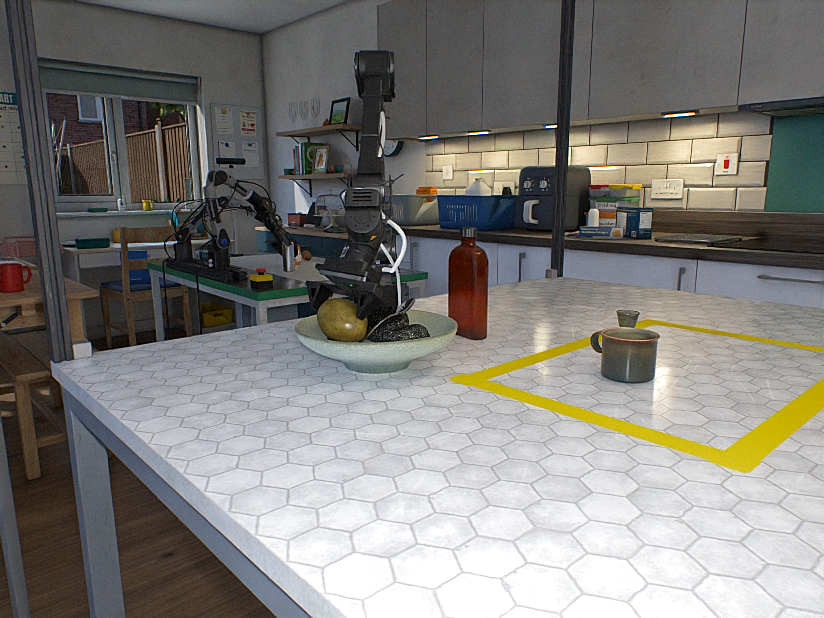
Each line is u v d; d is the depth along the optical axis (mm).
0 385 3522
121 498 2229
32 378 2241
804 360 1021
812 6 1939
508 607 422
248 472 624
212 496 576
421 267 3164
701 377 931
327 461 649
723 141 2546
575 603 426
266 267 3159
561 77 1866
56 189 4461
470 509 551
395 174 4120
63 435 2438
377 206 1013
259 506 557
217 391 875
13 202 4135
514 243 2661
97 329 4597
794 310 1436
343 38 4335
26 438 2343
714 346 1113
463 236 1151
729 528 519
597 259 2396
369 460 651
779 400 830
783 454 662
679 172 2699
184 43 4736
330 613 433
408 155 3999
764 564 469
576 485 595
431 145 3819
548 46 2669
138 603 1663
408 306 1027
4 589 1723
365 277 982
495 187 3473
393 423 753
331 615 432
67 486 2320
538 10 2681
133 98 4591
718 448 678
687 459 651
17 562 1248
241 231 5282
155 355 1065
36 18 4072
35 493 2268
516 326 1279
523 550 488
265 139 5309
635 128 2821
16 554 1244
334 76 4473
